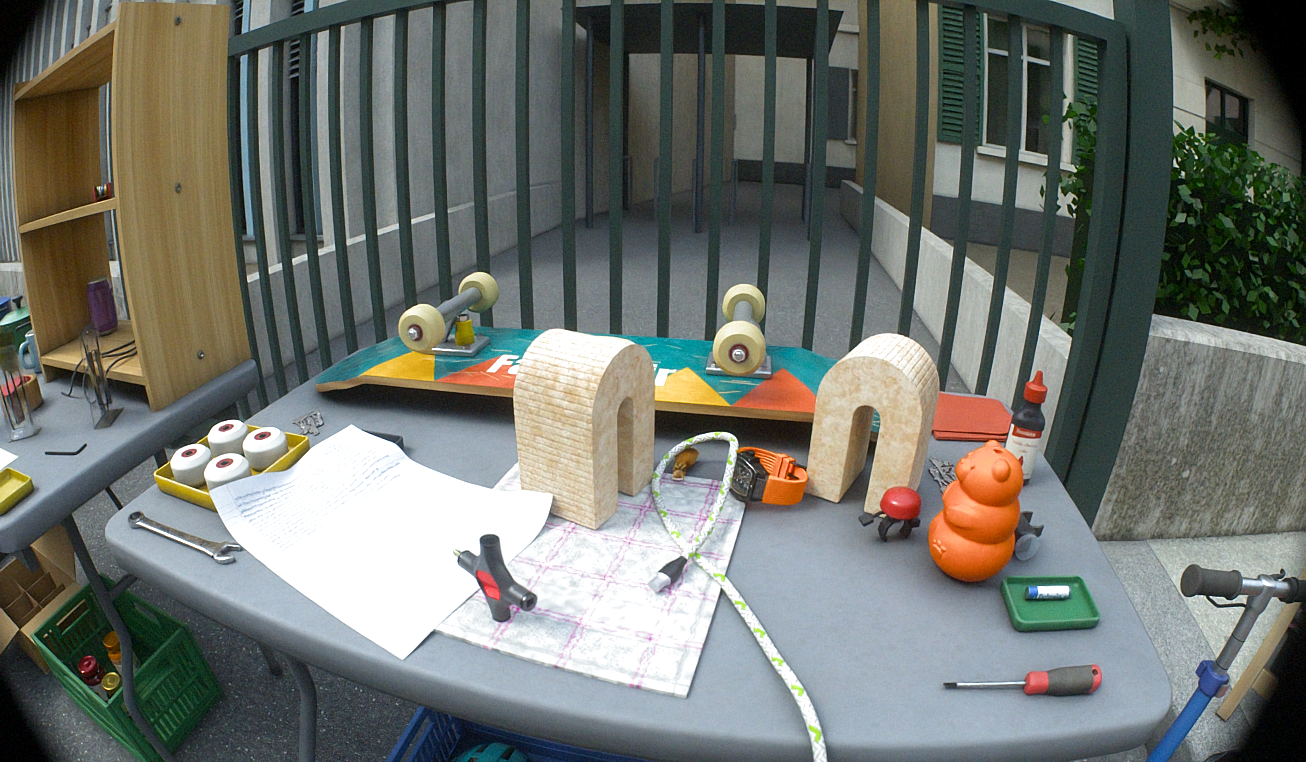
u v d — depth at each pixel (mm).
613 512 553
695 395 679
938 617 421
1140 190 1086
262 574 447
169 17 615
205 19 689
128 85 583
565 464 523
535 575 475
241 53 1463
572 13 1282
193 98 720
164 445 734
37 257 776
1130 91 1037
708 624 427
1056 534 502
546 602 446
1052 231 1227
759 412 654
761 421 742
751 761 342
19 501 477
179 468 533
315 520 527
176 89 679
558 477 532
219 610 421
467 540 512
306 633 395
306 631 396
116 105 573
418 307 696
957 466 447
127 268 661
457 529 526
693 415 757
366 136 1488
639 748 356
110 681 885
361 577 460
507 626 420
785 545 519
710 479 621
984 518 422
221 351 884
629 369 528
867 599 448
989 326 1350
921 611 429
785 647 406
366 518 538
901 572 476
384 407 764
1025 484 585
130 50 564
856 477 614
